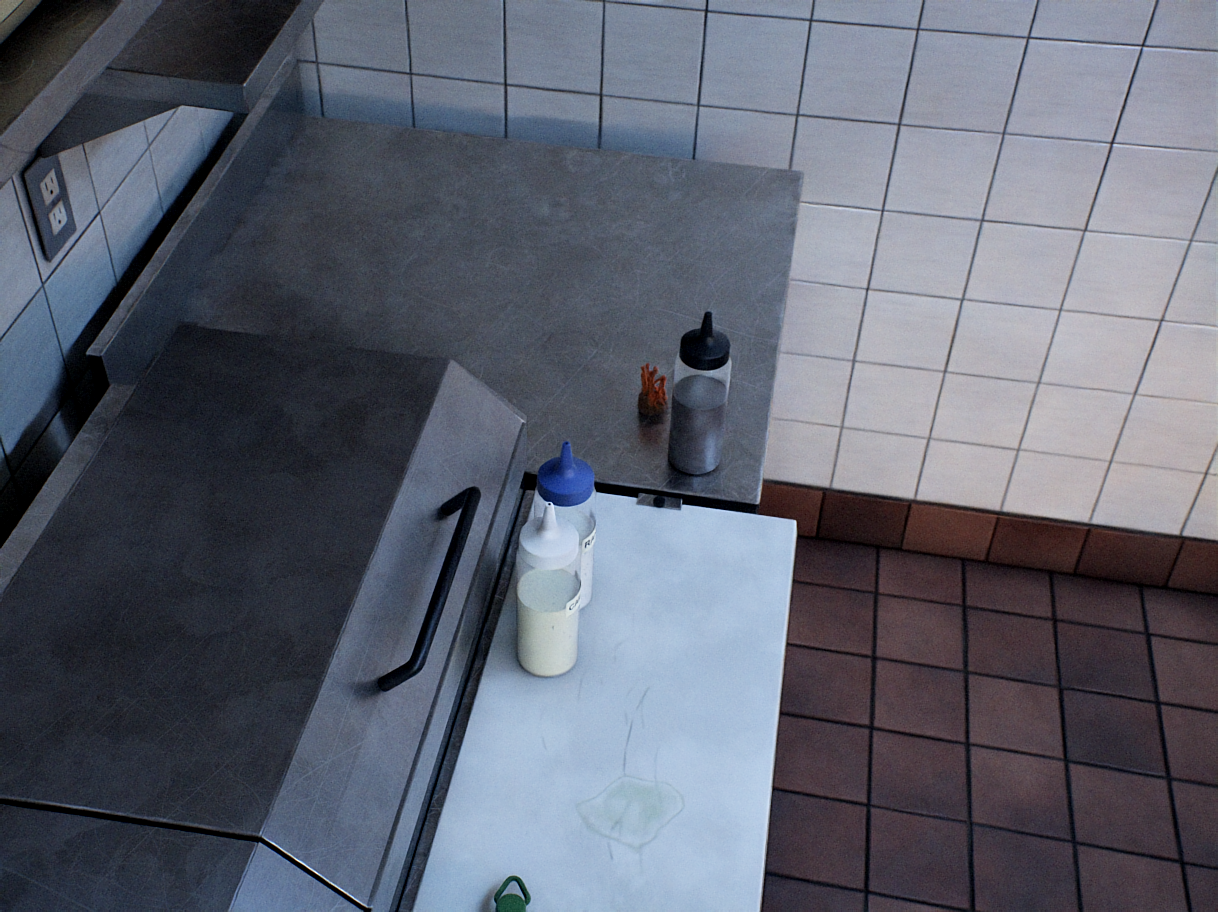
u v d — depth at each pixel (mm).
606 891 1315
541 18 2324
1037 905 2360
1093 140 2299
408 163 2221
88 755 1202
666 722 1450
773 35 2275
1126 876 2404
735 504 1705
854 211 2447
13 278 1661
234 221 2080
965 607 2816
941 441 2728
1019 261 2455
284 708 1238
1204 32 2167
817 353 2647
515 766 1409
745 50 2298
